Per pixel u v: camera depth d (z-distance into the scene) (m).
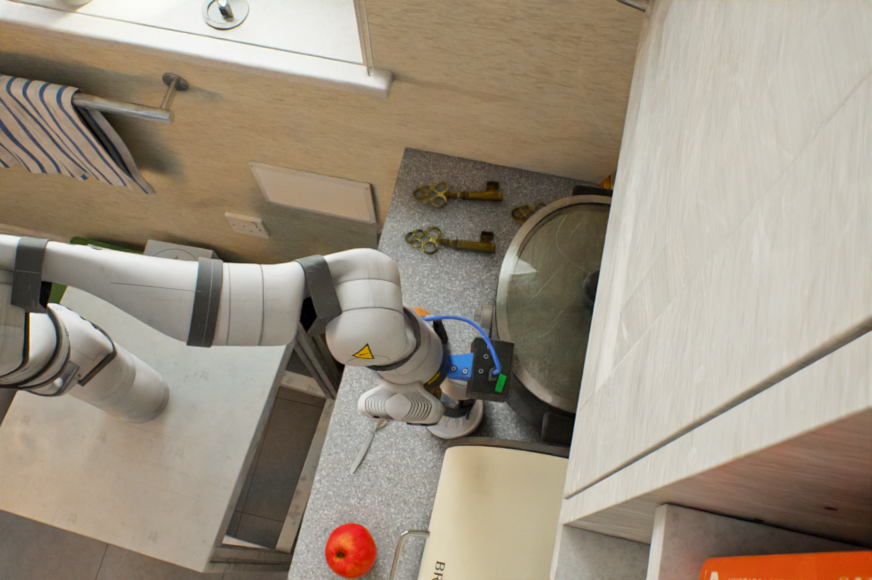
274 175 1.392
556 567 0.549
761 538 0.333
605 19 0.855
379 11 0.927
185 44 1.047
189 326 0.596
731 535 0.334
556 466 0.883
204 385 1.234
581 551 0.552
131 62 1.161
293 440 1.969
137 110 1.154
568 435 0.908
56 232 2.046
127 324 1.270
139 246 2.000
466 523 0.904
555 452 0.884
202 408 1.222
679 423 0.299
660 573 0.329
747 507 0.307
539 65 0.955
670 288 0.395
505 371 0.843
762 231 0.248
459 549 0.896
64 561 1.876
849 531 0.306
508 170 1.197
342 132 1.217
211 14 1.062
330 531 1.018
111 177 1.386
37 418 1.219
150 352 1.254
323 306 0.632
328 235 1.638
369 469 1.045
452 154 1.206
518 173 1.195
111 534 1.158
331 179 1.365
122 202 1.726
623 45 0.888
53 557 1.879
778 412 0.204
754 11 0.322
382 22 0.945
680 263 0.379
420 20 0.926
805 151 0.224
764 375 0.219
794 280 0.212
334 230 1.605
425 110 1.106
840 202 0.192
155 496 1.177
